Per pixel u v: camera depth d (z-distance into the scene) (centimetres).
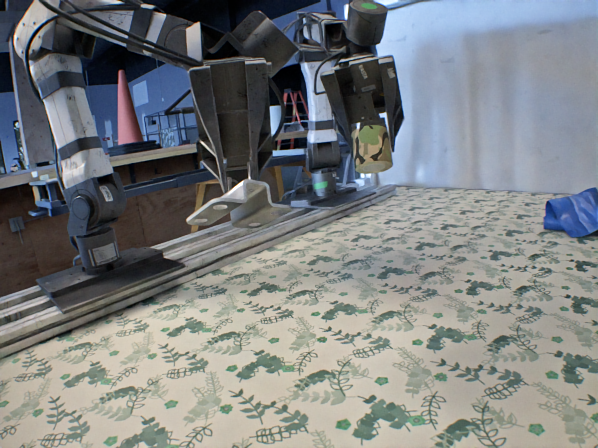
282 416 27.1
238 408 28.4
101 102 1024.4
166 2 552.3
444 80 103.0
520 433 21.3
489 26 88.9
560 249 51.8
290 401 28.8
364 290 48.1
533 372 27.1
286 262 62.1
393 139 47.6
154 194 355.7
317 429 25.3
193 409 28.5
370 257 59.9
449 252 57.6
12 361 36.2
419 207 90.0
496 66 91.2
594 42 72.4
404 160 119.8
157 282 54.1
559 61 79.8
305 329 40.1
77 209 47.9
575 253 49.3
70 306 42.6
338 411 27.0
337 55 53.3
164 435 25.5
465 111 100.9
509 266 48.8
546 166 89.6
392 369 31.3
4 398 29.5
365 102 51.1
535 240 57.3
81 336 41.9
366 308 43.2
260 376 32.5
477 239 61.8
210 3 746.8
